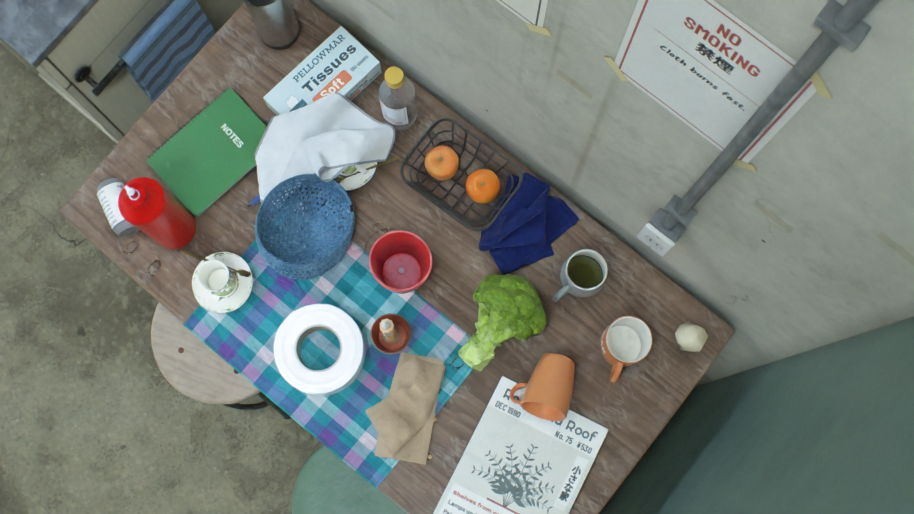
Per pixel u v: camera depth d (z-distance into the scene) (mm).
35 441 2466
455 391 1775
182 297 1812
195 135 1863
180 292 1814
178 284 1817
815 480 1162
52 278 2553
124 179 1859
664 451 2220
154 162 1853
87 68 1921
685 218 1493
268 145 1838
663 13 1074
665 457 2157
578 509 1732
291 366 1730
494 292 1670
